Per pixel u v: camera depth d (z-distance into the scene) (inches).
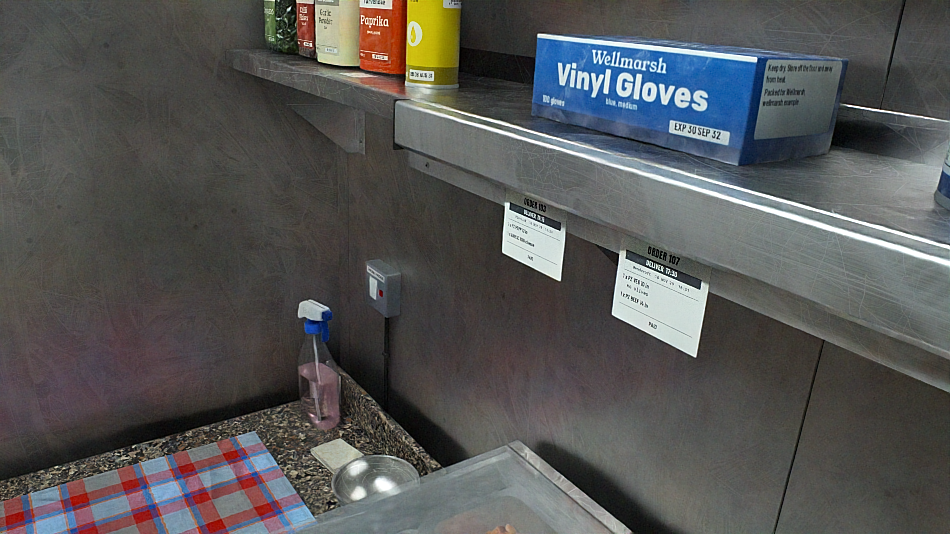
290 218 56.67
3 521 45.08
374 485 50.19
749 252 16.34
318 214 57.98
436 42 31.78
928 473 23.05
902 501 23.91
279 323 59.06
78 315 49.63
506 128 23.70
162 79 48.00
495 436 44.51
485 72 39.25
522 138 22.50
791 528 27.75
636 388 33.65
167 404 55.57
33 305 47.73
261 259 56.34
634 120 22.12
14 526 44.73
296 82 39.02
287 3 44.64
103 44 45.29
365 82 33.47
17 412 49.25
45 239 46.90
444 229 45.58
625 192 19.23
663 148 21.40
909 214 15.54
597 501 37.32
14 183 44.84
